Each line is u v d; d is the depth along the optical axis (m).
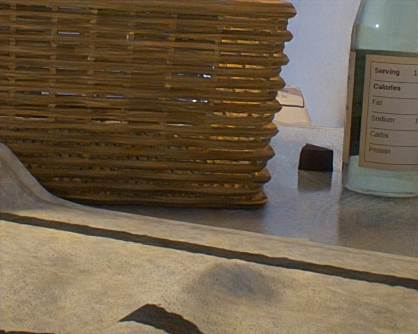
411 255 0.658
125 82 0.728
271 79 0.780
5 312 0.497
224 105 0.739
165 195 0.755
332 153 0.914
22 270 0.530
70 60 0.722
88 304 0.506
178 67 0.732
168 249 0.624
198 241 0.646
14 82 0.721
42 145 0.729
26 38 0.719
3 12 0.713
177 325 0.466
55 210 0.703
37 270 0.535
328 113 1.987
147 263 0.559
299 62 2.384
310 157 0.909
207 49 0.732
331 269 0.604
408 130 0.816
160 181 0.741
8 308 0.501
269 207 0.764
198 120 0.738
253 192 0.751
